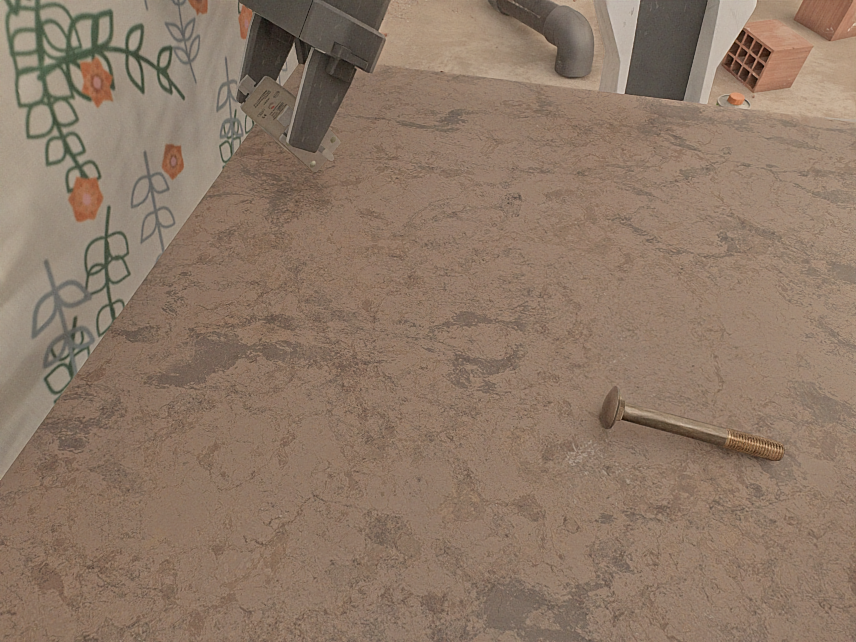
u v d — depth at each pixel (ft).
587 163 1.608
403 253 1.379
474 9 7.709
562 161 1.613
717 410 1.118
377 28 1.173
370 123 1.722
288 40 1.298
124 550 0.943
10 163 0.926
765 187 1.549
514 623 0.881
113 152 1.150
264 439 1.070
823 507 0.999
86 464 1.036
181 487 1.011
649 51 2.174
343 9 1.097
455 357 1.191
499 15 7.604
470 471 1.035
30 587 0.907
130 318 1.247
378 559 0.938
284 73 1.848
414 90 1.840
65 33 0.986
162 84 1.263
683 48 2.158
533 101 1.806
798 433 1.088
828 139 1.692
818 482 1.028
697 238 1.422
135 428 1.082
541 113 1.764
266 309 1.267
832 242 1.417
